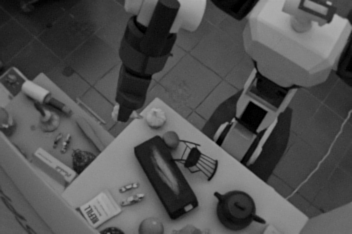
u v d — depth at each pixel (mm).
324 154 2097
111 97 2222
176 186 968
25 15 2478
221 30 2444
